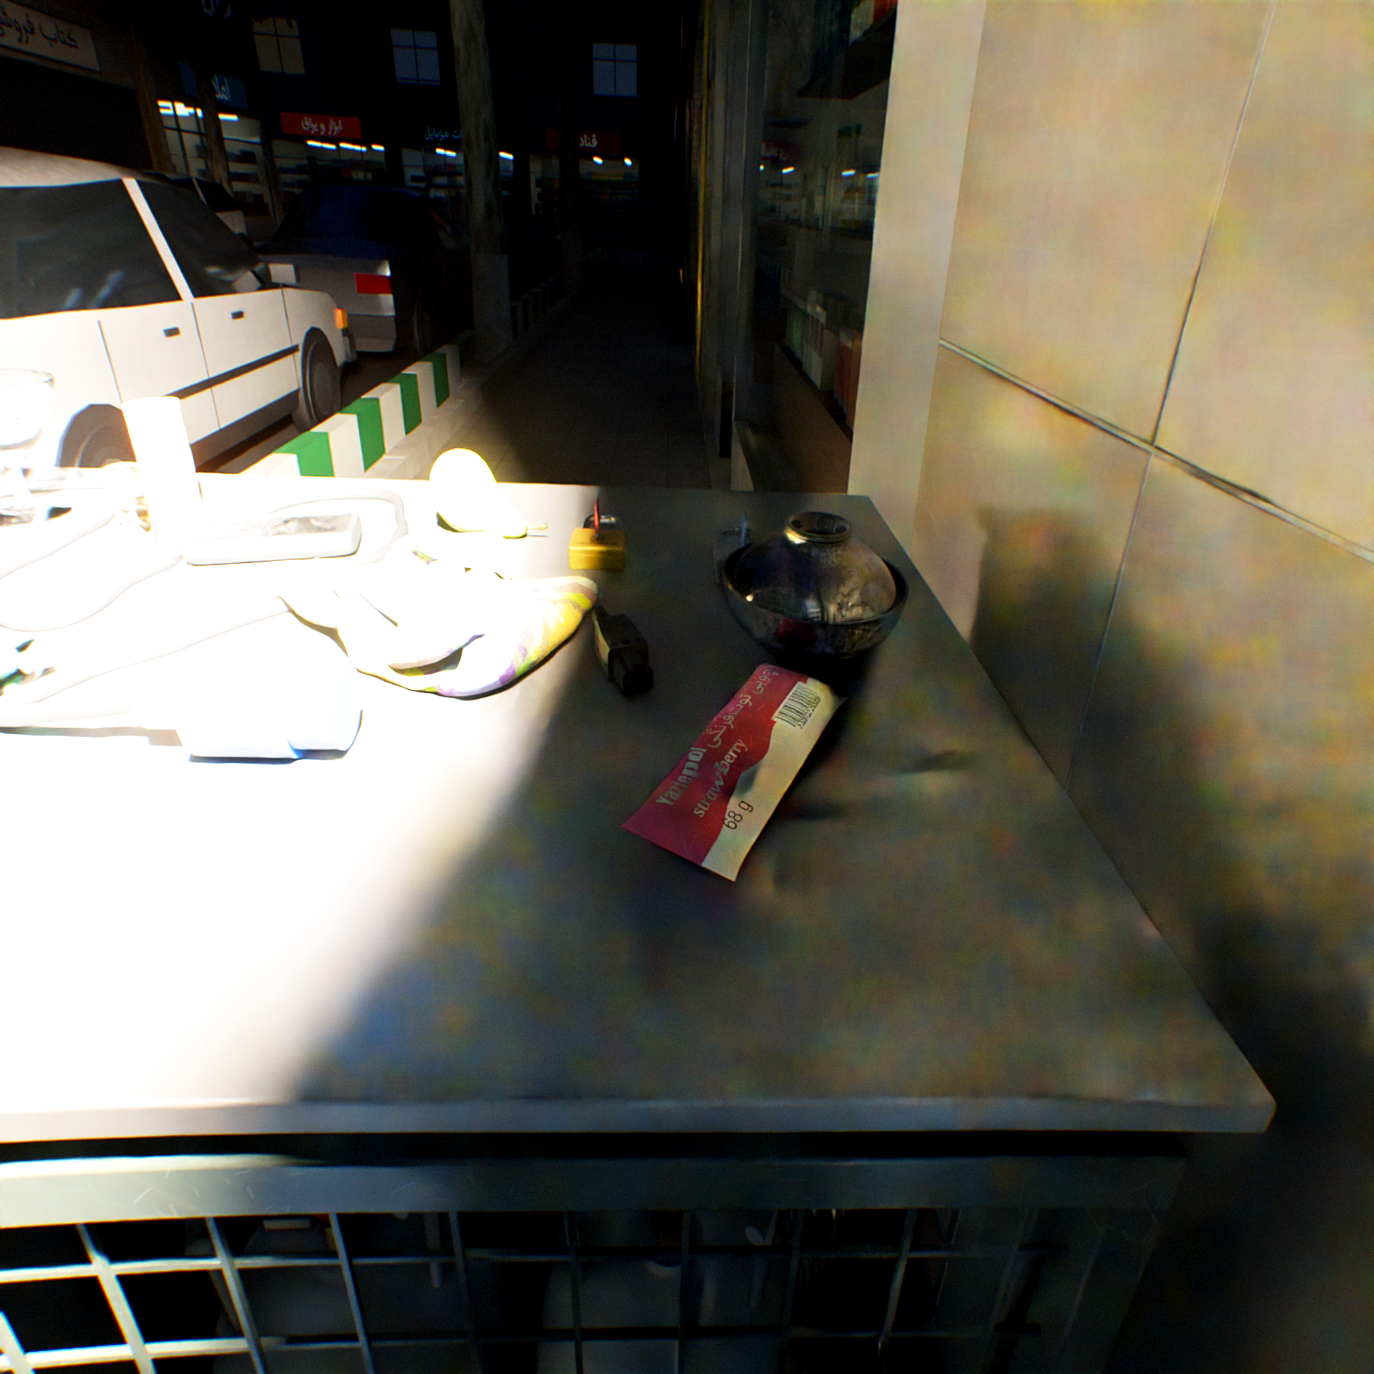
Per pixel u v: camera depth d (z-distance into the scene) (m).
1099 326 0.500
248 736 0.393
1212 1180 0.391
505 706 0.467
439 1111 0.264
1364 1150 0.310
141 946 0.311
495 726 0.449
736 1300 0.724
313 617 0.521
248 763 0.411
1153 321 0.445
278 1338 0.341
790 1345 0.750
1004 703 0.493
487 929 0.325
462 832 0.374
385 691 0.476
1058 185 0.555
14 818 0.370
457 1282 0.742
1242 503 0.375
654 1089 0.269
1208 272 0.401
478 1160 0.279
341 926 0.323
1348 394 0.320
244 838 0.364
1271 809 0.355
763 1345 0.711
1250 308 0.372
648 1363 0.684
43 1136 0.262
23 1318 0.588
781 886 0.353
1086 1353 0.339
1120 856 0.470
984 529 0.678
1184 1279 0.411
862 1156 0.285
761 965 0.316
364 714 0.454
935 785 0.420
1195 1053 0.289
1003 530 0.640
